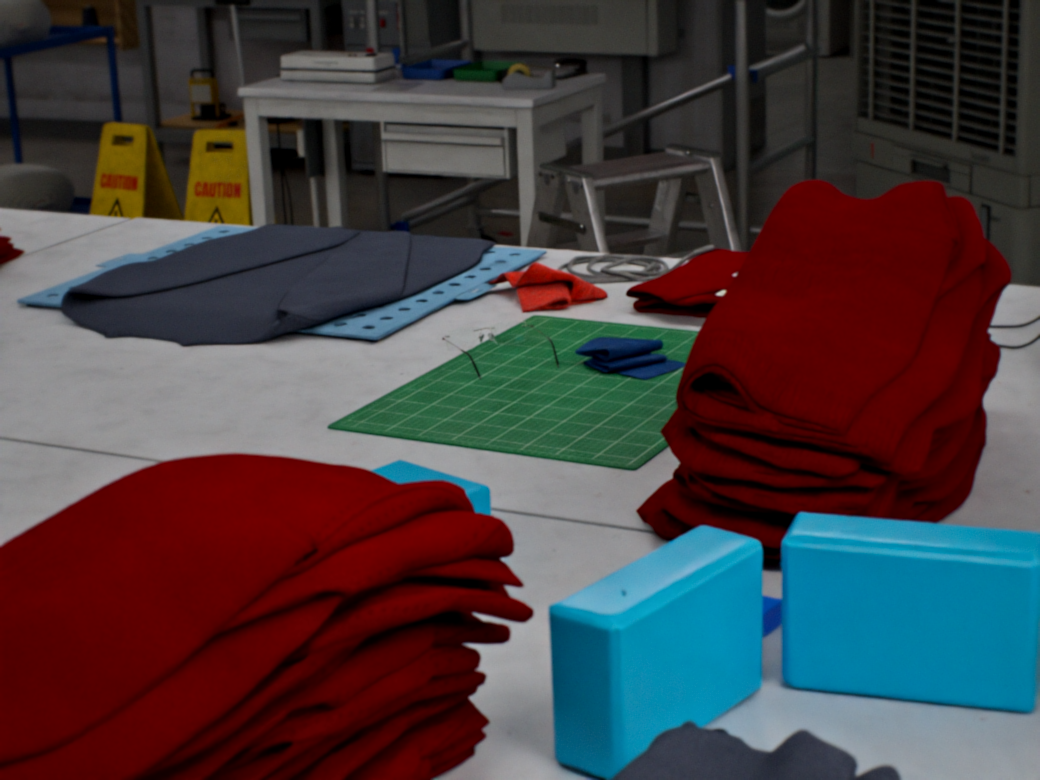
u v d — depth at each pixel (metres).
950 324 2.188
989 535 1.750
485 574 1.609
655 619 1.646
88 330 3.131
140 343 3.044
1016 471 2.344
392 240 3.519
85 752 1.383
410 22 6.672
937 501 2.195
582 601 1.646
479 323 3.078
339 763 1.548
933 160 5.600
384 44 8.775
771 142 9.417
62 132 10.358
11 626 1.462
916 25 5.747
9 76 7.831
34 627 1.456
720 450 2.075
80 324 3.147
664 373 2.774
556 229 5.048
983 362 2.313
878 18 5.893
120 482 1.603
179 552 1.496
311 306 3.060
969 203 2.415
